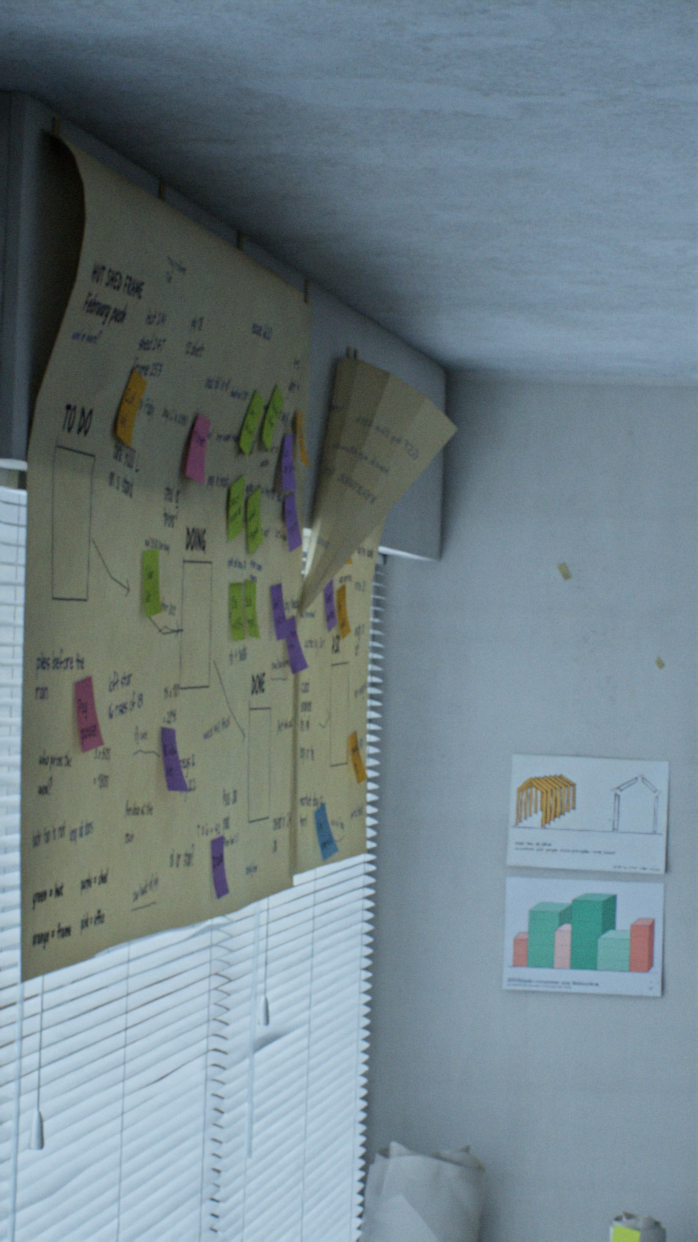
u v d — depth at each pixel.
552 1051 6.031
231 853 4.220
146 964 4.091
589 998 6.021
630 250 4.233
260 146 3.475
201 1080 4.434
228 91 3.139
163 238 3.563
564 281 4.607
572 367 5.955
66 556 3.386
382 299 4.932
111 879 3.612
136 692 3.720
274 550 4.495
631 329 5.236
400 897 6.085
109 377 3.460
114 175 3.417
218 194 3.856
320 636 4.848
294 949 5.073
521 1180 6.036
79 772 3.458
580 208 3.858
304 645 4.732
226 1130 4.665
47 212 3.275
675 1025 5.992
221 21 2.789
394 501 4.764
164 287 3.577
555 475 6.051
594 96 3.089
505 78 3.011
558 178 3.624
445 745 6.076
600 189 3.696
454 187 3.724
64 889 3.388
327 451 4.827
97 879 3.546
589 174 3.585
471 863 6.063
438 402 5.993
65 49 2.949
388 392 4.819
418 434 4.800
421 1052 6.073
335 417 4.855
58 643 3.359
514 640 6.058
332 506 4.747
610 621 6.028
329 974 5.485
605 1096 6.012
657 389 6.021
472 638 6.072
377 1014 6.088
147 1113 4.108
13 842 3.449
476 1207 5.935
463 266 4.476
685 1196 5.983
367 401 4.824
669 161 3.471
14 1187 3.509
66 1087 3.707
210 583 4.085
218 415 4.003
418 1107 6.072
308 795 4.785
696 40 2.793
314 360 4.749
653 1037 5.999
